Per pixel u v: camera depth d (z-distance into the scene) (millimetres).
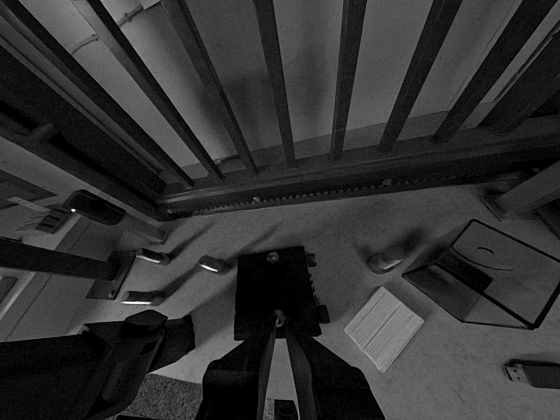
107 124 444
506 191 234
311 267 253
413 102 166
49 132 186
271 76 152
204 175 479
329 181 247
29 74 167
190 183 304
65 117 194
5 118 173
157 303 282
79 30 262
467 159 204
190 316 261
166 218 389
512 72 288
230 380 71
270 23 122
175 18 120
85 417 112
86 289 372
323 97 346
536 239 194
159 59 297
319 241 273
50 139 203
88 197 252
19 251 230
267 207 341
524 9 110
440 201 253
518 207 201
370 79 314
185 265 321
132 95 353
